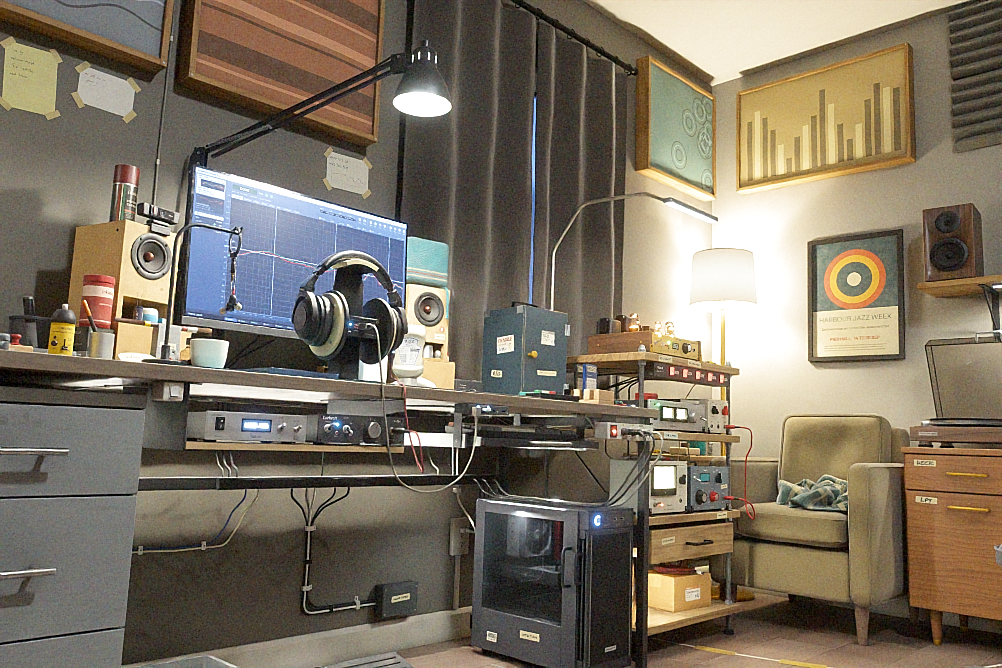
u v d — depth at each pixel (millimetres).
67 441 1231
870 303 3350
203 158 1990
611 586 2193
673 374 2551
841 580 2661
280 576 2135
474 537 2651
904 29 3395
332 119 2290
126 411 1297
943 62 3269
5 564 1160
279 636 2121
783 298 3630
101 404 1270
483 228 2682
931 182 3245
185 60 1999
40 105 1790
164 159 1987
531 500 2388
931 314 3185
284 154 2233
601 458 3172
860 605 2609
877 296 3333
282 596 2135
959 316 3113
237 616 2041
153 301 1677
